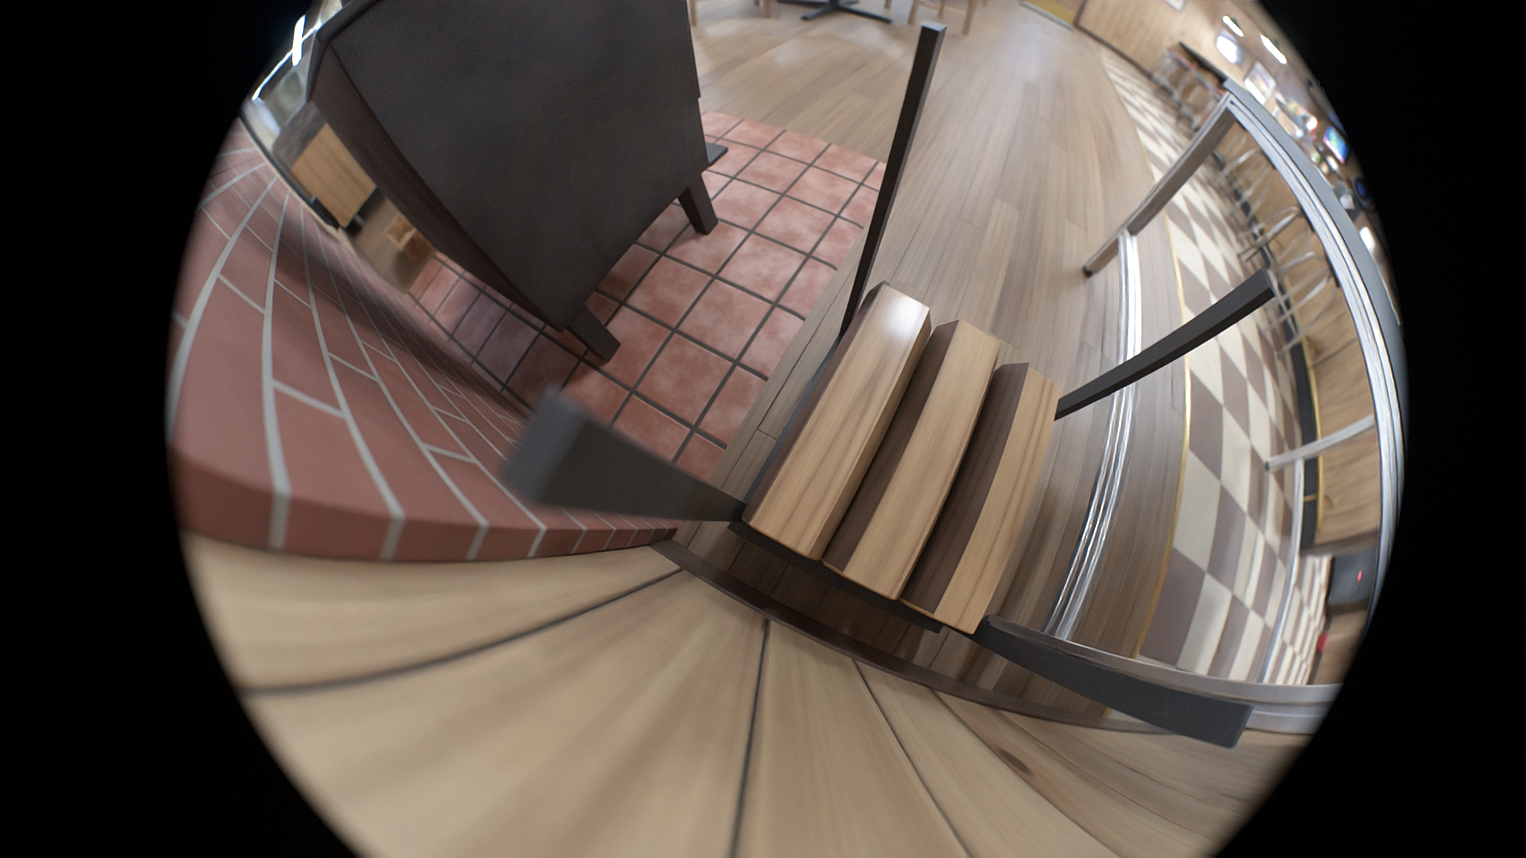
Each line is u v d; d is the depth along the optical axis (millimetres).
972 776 194
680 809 92
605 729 122
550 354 738
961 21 1584
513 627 152
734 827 94
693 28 1330
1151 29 1534
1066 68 1507
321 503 66
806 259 810
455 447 245
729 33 1281
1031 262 843
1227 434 708
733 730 178
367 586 83
